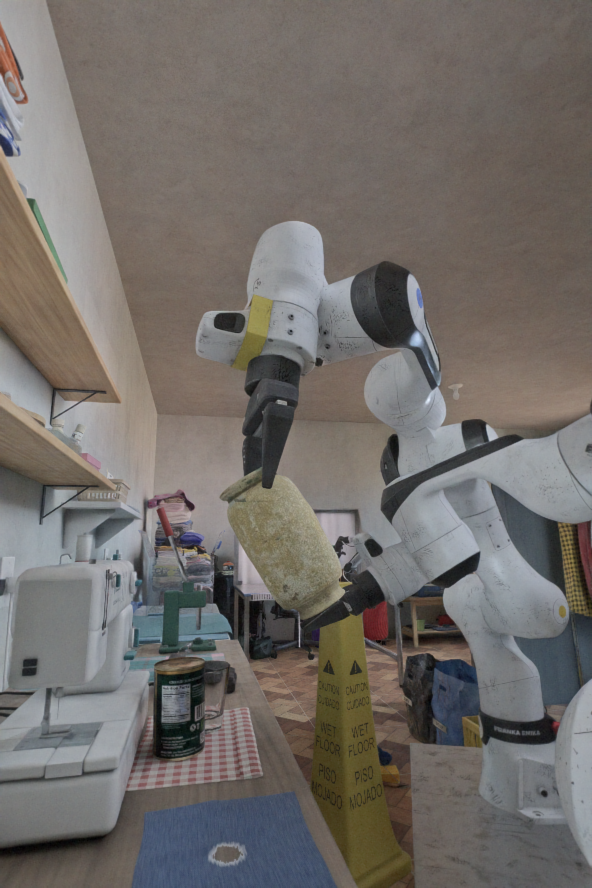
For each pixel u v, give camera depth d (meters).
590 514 0.545
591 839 0.209
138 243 2.397
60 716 0.638
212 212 2.183
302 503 0.444
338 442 5.821
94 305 2.063
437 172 1.966
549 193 2.093
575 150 1.866
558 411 5.553
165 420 5.446
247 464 0.511
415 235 2.364
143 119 1.706
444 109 1.682
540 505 0.572
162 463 5.335
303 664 4.335
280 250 0.518
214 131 1.759
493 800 0.834
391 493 0.746
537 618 0.820
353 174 1.971
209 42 1.449
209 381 4.396
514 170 1.961
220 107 1.663
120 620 0.769
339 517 4.708
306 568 0.418
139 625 1.936
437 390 0.801
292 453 5.671
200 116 1.697
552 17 1.393
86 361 1.298
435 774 0.947
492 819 0.790
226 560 5.250
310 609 0.427
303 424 5.779
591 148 1.857
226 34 1.427
